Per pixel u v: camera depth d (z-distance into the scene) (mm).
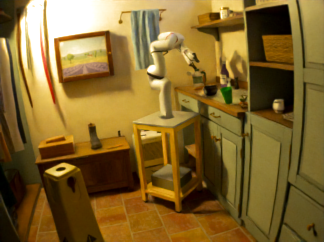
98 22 2399
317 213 959
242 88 2319
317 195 967
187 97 2463
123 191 2479
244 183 1656
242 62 2291
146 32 2309
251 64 1422
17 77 2293
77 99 2536
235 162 1717
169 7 2526
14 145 2087
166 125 1882
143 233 1841
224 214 1960
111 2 2378
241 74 2348
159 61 1921
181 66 2714
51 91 2403
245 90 2210
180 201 2033
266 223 1423
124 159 2391
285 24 1444
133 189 2490
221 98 1952
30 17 2210
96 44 2392
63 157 2243
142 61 2358
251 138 1523
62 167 932
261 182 1455
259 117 1395
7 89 1956
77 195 870
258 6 1224
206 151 2208
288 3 958
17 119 2145
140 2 2445
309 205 1025
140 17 2259
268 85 1513
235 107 1647
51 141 2290
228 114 1716
